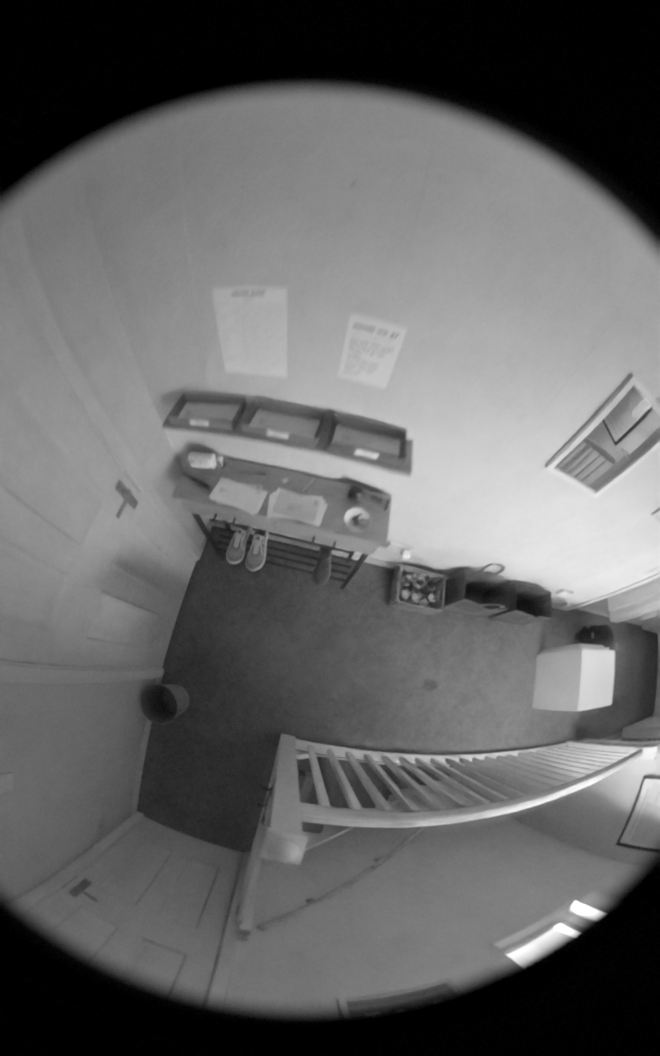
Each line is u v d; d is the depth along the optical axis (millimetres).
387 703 1622
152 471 1124
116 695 1089
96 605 924
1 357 272
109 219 241
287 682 1646
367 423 861
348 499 1170
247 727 1521
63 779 614
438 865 1045
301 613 1814
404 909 620
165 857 845
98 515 848
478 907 461
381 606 1861
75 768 710
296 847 455
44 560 622
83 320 457
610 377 366
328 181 222
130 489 1004
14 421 397
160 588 1458
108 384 686
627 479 598
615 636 1818
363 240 354
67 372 493
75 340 471
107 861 579
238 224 338
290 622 1788
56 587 691
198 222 322
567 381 466
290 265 443
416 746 1511
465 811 658
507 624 1849
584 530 962
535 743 1470
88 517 804
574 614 1900
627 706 1489
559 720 1530
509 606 1563
